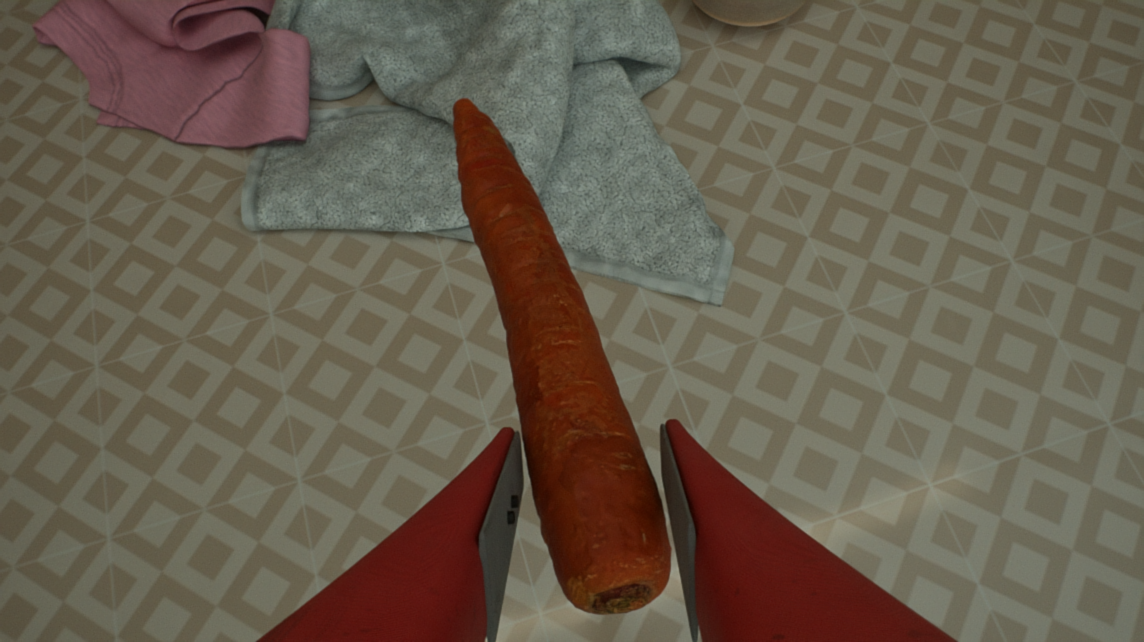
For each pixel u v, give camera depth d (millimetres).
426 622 107
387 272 449
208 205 473
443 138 462
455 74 454
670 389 414
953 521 381
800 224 449
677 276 433
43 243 468
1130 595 363
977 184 454
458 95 446
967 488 386
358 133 471
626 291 437
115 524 399
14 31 538
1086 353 411
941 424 400
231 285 451
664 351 422
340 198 451
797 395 409
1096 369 407
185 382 428
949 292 428
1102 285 425
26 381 433
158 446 415
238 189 476
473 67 450
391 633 102
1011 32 497
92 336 442
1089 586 366
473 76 447
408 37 503
